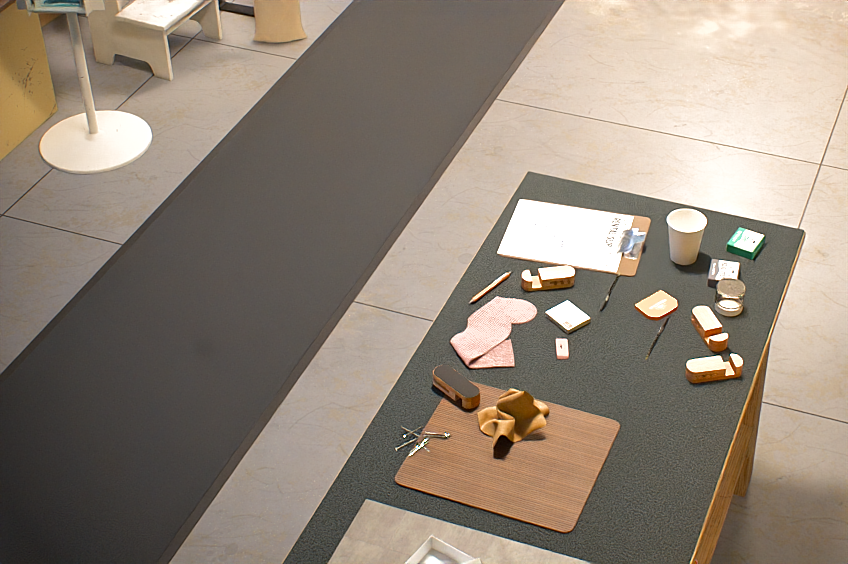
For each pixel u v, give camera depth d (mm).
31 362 4315
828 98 5519
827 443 4091
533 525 2805
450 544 2762
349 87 5538
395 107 5431
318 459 4024
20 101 5175
